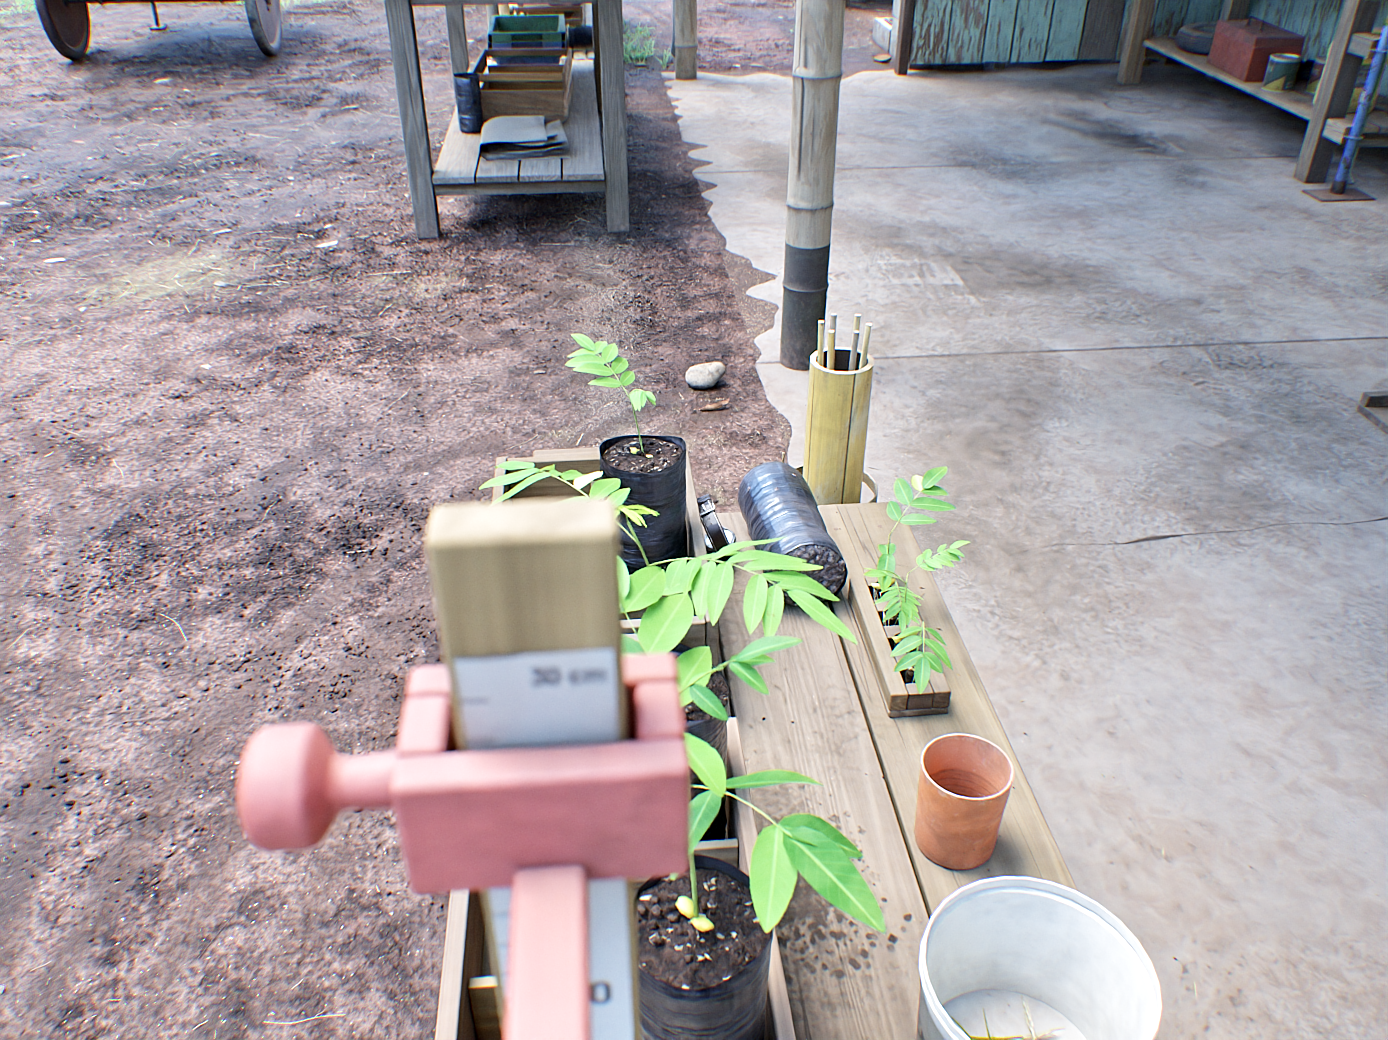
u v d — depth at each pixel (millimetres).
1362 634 1929
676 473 1102
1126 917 1450
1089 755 1690
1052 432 2528
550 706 206
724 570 676
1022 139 4589
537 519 189
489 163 3605
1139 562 2107
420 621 1962
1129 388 2710
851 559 1322
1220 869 1513
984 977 841
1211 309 3115
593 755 206
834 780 1031
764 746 1067
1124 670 1852
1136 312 3097
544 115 3884
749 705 1114
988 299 3175
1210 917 1449
